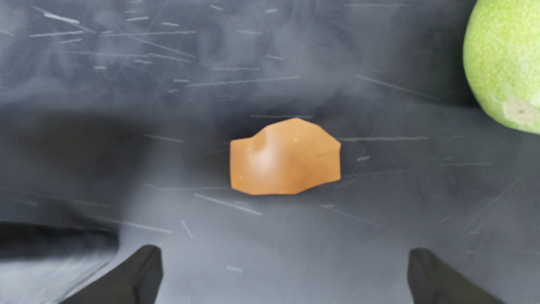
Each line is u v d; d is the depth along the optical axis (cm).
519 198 19.0
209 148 19.5
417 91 19.9
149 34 20.5
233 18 20.7
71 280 16.6
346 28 20.6
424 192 19.0
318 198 19.0
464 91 19.9
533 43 14.5
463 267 18.4
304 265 18.5
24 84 20.1
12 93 20.0
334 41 20.4
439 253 18.5
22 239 11.5
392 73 20.1
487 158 19.3
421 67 20.2
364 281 18.3
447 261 18.5
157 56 20.3
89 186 19.2
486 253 18.5
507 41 15.1
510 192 19.0
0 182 19.2
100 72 20.2
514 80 15.1
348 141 19.5
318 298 18.2
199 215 18.9
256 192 18.7
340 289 18.3
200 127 19.7
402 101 19.8
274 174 19.1
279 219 18.8
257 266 18.5
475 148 19.4
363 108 19.8
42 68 20.2
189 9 20.8
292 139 19.0
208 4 20.8
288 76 20.1
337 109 19.8
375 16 20.7
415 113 19.7
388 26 20.6
